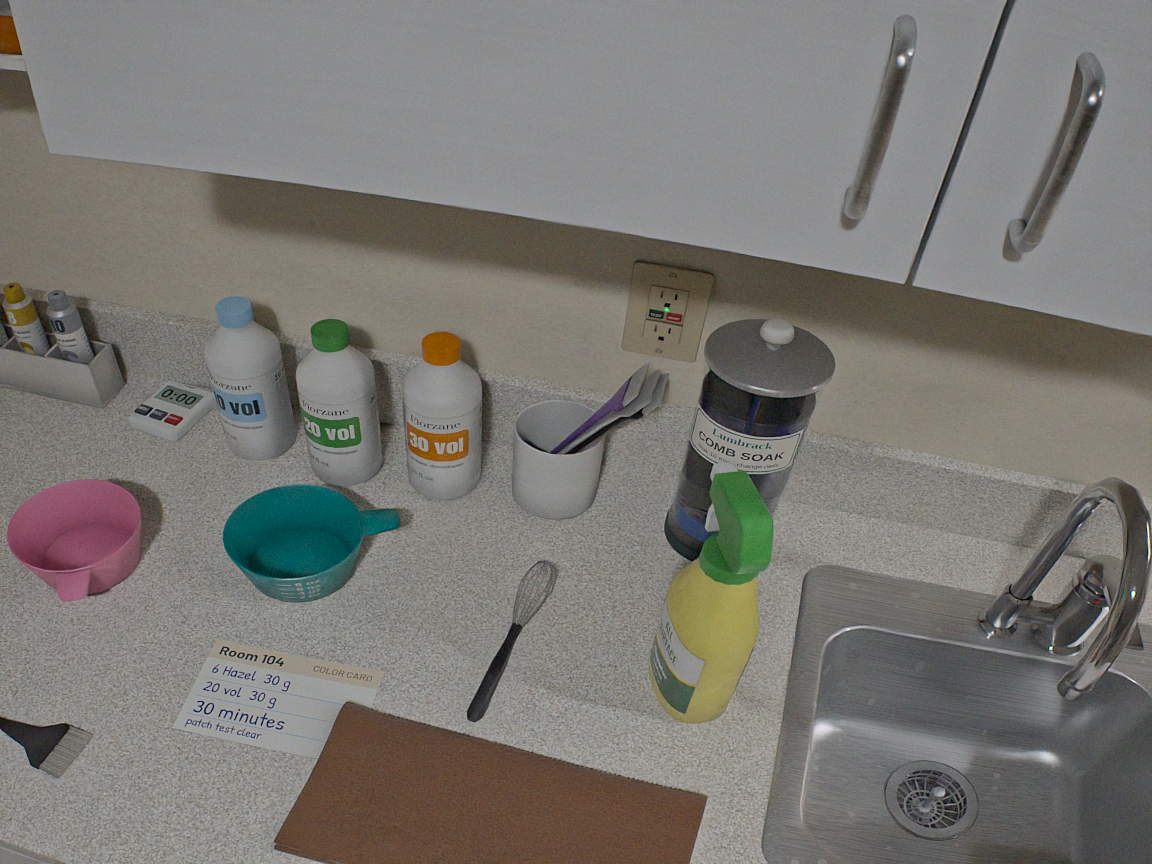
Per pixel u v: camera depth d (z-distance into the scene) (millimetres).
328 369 914
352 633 891
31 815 729
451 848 737
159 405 1069
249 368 942
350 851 727
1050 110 417
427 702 844
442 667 872
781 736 838
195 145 536
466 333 1000
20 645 848
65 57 506
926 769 999
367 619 904
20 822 723
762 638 918
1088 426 909
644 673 881
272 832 743
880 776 993
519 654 888
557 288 933
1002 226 467
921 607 953
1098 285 478
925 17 400
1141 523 676
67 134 547
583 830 756
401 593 929
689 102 458
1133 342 828
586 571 964
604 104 468
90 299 1079
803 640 914
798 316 895
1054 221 458
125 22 483
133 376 1131
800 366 806
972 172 450
